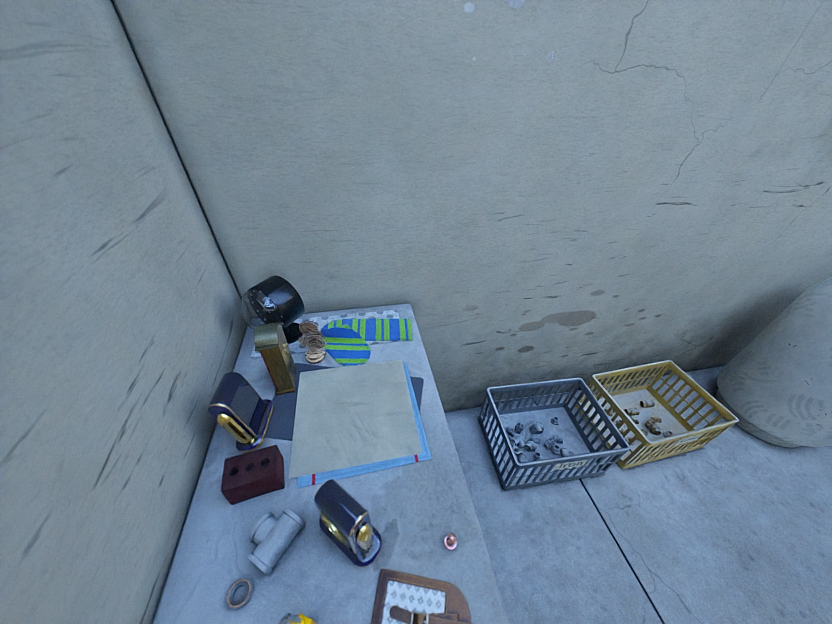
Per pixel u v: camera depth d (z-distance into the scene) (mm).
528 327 1043
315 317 800
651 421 1254
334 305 819
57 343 294
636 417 1309
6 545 237
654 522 1011
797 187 881
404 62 521
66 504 286
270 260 701
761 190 862
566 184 728
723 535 990
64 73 334
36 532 259
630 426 1074
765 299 1232
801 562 942
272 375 579
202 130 525
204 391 544
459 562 419
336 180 620
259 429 533
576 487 1087
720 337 1358
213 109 510
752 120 719
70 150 331
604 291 1003
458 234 756
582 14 528
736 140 744
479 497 1052
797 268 1139
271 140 554
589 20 535
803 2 584
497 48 534
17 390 256
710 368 1545
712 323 1268
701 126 703
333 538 423
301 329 637
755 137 749
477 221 744
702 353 1421
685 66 614
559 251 856
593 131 661
